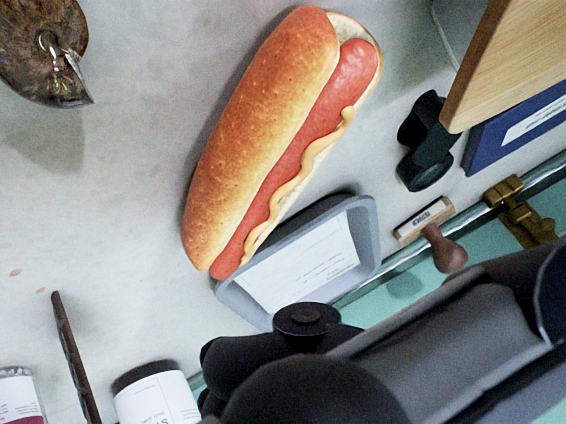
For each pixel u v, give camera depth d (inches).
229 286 15.46
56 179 8.91
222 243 10.05
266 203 9.37
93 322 14.29
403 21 9.42
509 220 19.19
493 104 8.78
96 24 6.87
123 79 7.74
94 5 6.67
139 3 6.88
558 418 17.67
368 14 8.87
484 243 19.43
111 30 7.02
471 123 9.01
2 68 6.54
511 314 2.03
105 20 6.87
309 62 7.20
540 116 14.36
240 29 7.91
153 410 18.29
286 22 7.55
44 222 9.74
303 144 8.26
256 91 7.87
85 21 6.49
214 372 3.44
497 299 2.08
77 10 6.33
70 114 7.87
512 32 7.30
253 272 15.38
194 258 10.65
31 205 9.20
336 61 7.11
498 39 7.27
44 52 6.55
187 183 10.59
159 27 7.28
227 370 3.40
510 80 8.37
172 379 19.23
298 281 17.87
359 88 7.47
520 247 18.90
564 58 8.61
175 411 18.46
